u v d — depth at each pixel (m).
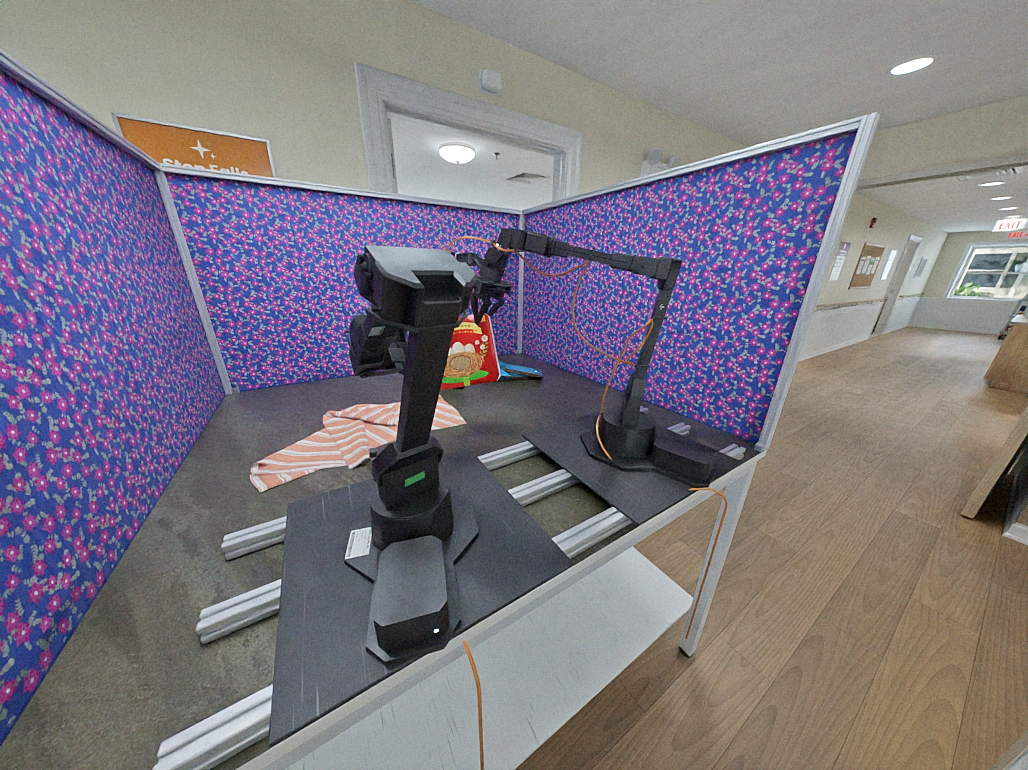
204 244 1.062
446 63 1.492
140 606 0.447
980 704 1.047
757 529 1.755
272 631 0.418
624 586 1.179
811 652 1.185
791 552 1.612
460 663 0.942
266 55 1.191
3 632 0.336
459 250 1.514
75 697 0.352
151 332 0.754
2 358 0.393
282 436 0.905
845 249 4.814
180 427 0.802
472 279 0.311
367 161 1.430
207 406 1.000
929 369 4.824
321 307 1.289
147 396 0.685
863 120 0.619
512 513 0.577
